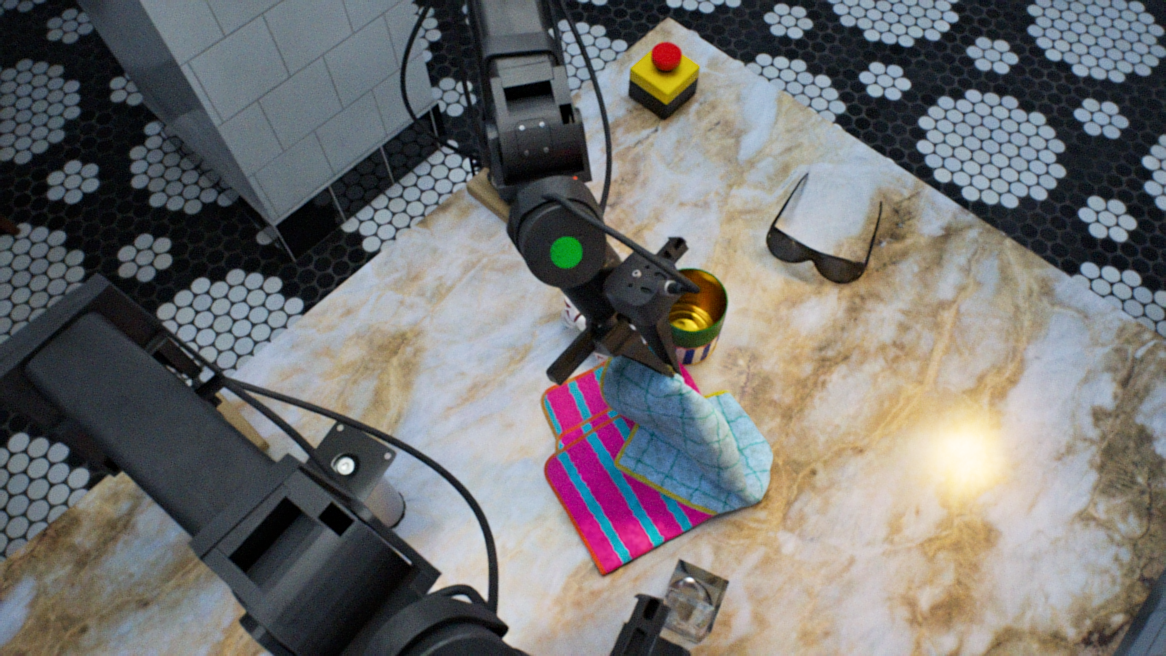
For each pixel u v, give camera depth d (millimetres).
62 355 469
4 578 850
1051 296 999
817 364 959
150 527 873
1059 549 862
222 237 1958
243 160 1616
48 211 1992
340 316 988
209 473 415
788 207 1059
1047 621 830
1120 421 926
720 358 962
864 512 880
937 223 1047
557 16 2287
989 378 950
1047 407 934
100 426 439
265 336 1839
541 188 600
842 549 862
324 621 373
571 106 624
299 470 402
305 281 1903
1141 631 1009
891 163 1091
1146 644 976
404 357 963
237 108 1524
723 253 1027
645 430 904
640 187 1073
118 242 1952
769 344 970
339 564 378
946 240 1036
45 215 1987
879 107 2138
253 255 1935
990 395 941
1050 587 845
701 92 1147
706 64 1171
